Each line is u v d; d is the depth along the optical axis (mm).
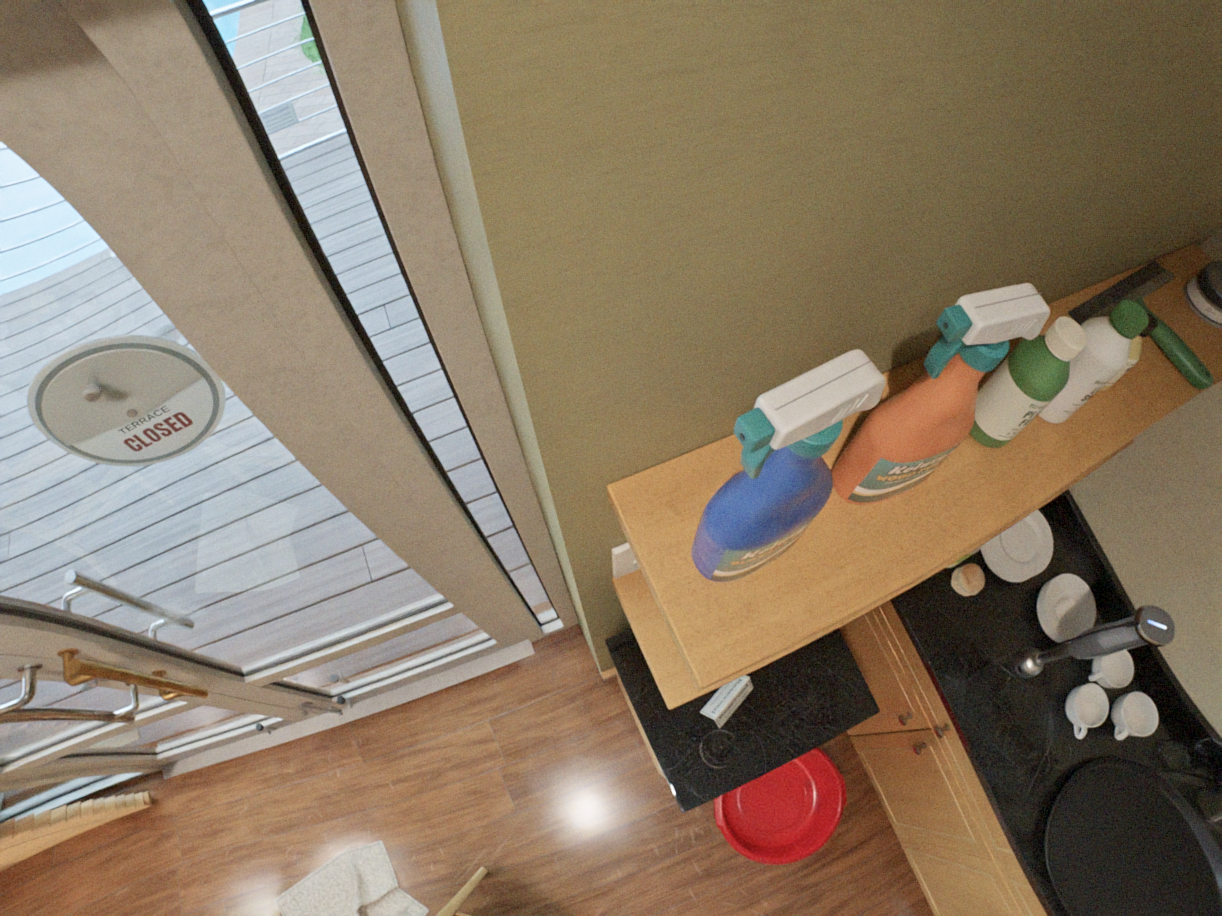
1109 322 490
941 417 439
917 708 1306
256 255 428
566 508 599
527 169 252
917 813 1454
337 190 2986
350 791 1808
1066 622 1130
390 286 2680
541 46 202
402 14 300
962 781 1180
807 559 552
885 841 1721
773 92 262
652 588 550
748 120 273
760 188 320
